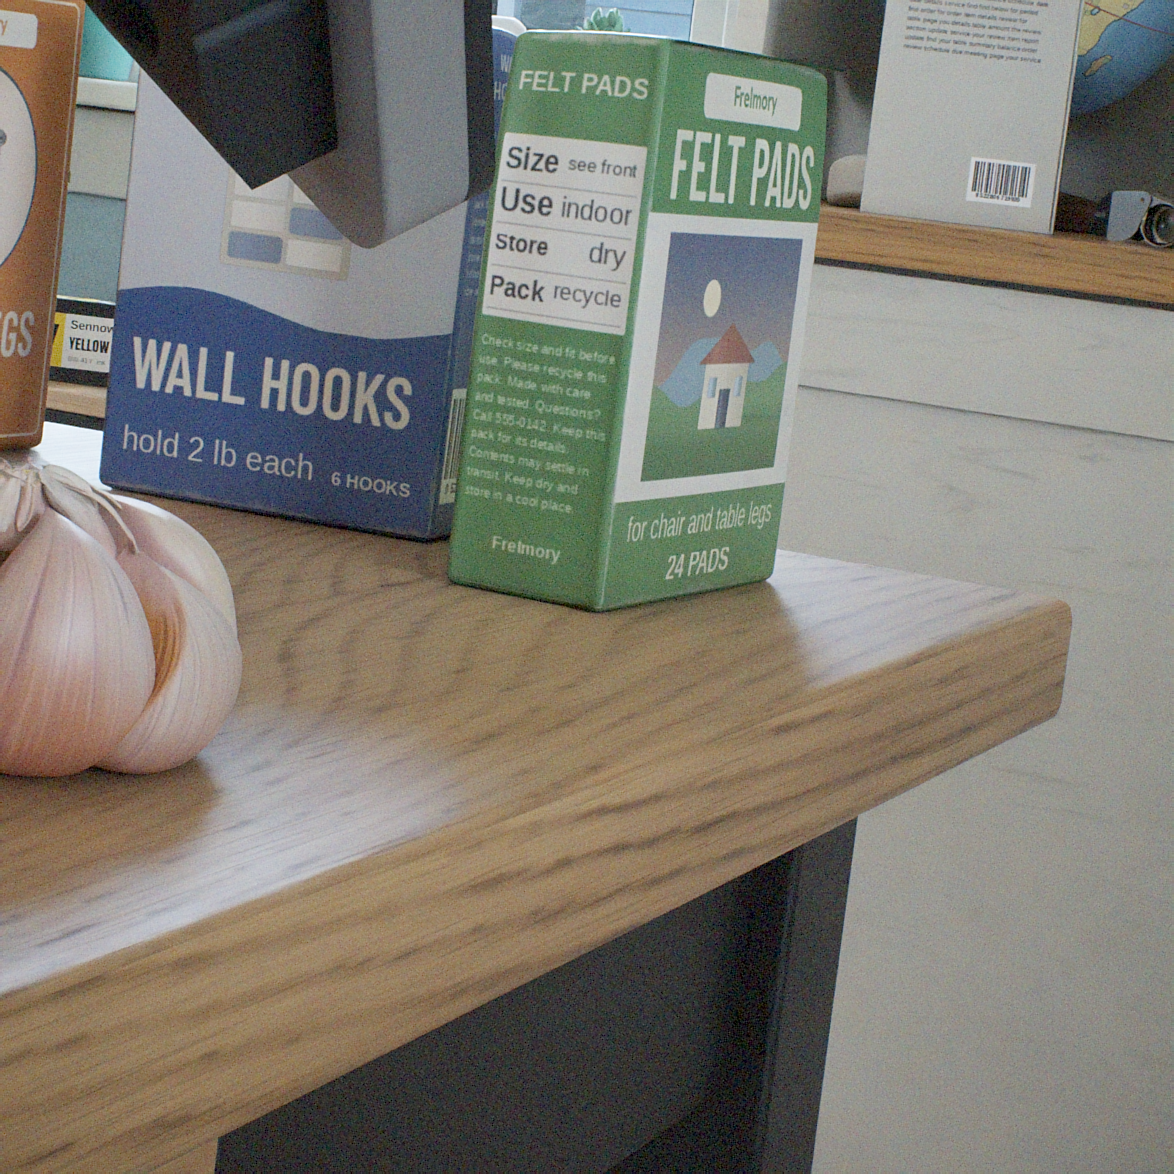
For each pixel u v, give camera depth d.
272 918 0.311
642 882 0.406
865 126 2.091
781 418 0.569
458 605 0.510
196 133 0.587
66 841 0.325
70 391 1.996
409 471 0.575
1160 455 1.664
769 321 0.556
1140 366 1.657
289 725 0.398
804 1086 0.590
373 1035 0.336
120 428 0.598
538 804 0.373
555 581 0.521
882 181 1.773
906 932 1.739
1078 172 2.095
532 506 0.521
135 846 0.326
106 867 0.316
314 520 0.584
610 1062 0.514
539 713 0.425
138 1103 0.291
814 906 0.578
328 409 0.580
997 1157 1.725
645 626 0.511
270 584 0.509
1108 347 1.664
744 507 0.561
